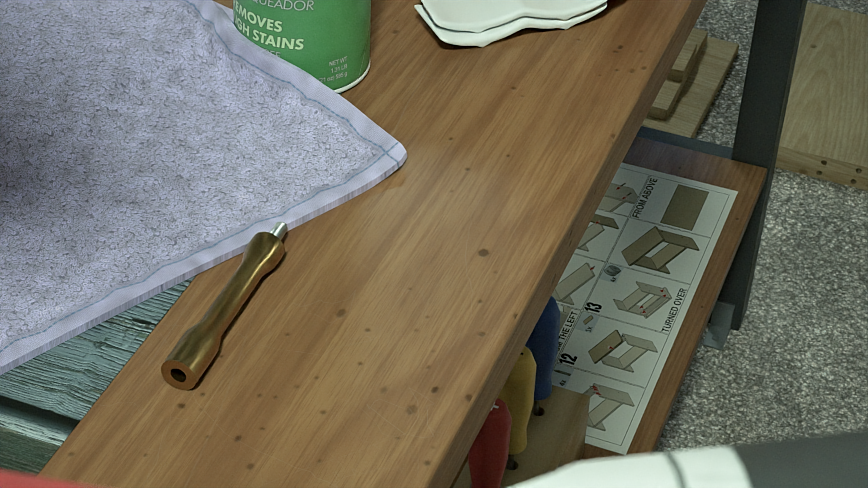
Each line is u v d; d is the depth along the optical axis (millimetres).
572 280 1678
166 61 814
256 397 652
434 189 759
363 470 624
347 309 694
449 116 804
